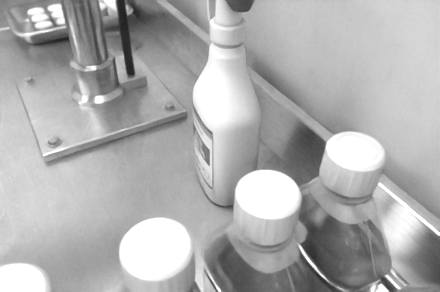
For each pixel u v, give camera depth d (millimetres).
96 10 547
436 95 383
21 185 507
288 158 522
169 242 188
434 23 362
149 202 485
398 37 399
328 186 244
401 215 380
